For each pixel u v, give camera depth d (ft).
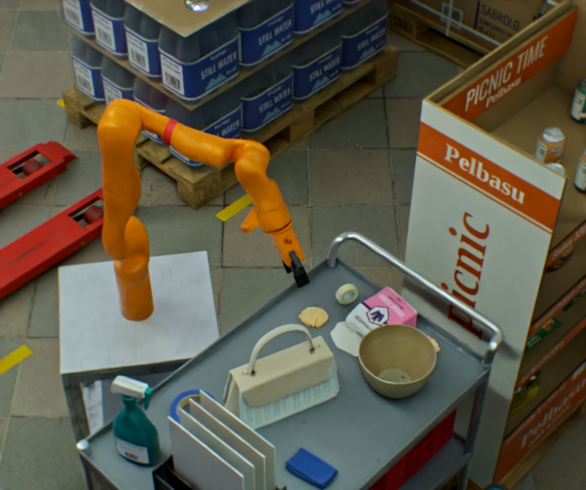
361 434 8.559
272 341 9.195
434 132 8.673
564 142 9.104
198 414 7.602
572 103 9.721
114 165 8.641
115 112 8.402
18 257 13.364
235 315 13.095
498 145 8.244
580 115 9.686
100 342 10.010
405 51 16.685
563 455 11.759
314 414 8.688
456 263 9.349
